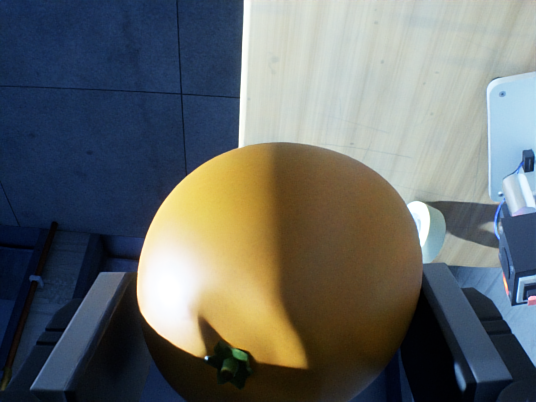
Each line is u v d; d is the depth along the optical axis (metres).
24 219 1.713
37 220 1.713
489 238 0.510
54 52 1.218
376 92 0.387
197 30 1.167
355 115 0.405
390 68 0.371
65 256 1.682
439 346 0.077
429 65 0.366
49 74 1.267
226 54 1.212
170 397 1.523
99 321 0.082
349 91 0.388
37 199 1.631
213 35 1.175
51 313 1.544
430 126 0.408
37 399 0.063
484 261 0.539
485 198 0.467
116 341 0.085
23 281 1.608
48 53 1.220
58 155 1.480
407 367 0.099
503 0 0.323
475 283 1.374
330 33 0.352
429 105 0.393
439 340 0.077
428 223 0.439
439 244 0.441
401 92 0.386
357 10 0.338
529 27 0.336
